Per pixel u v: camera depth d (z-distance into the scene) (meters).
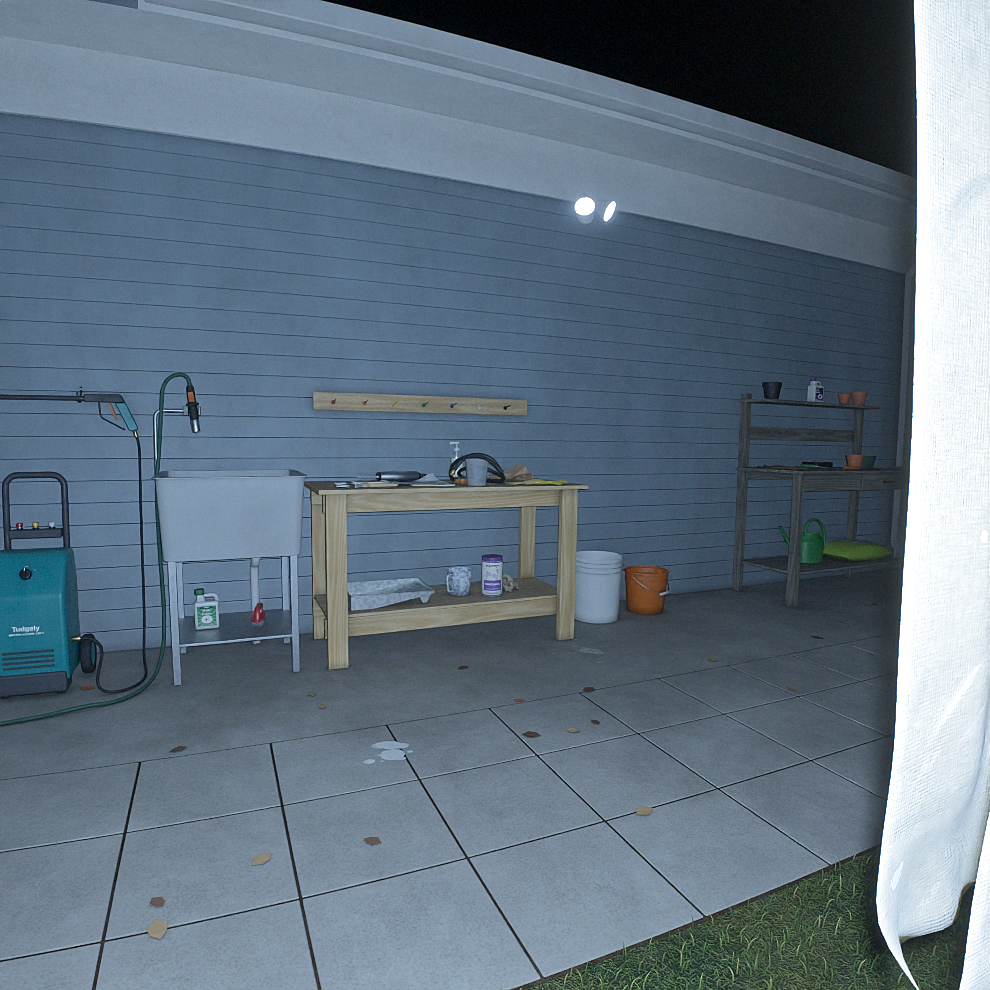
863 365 4.840
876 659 2.966
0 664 2.314
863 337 4.814
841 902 1.359
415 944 1.243
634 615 3.736
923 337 0.375
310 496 3.125
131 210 2.800
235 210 2.979
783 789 1.835
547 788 1.849
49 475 2.541
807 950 1.223
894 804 0.397
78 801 1.695
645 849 1.561
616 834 1.625
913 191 4.182
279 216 3.062
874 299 4.833
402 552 3.474
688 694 2.565
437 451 3.503
